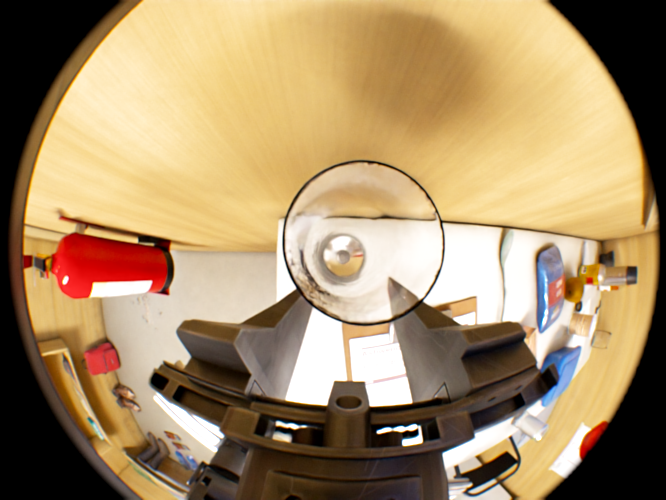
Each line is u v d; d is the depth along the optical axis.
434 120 0.076
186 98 0.053
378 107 0.073
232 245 0.662
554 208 0.149
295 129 0.090
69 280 0.118
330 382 0.244
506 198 0.157
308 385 0.242
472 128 0.074
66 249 0.116
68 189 0.063
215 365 0.054
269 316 0.079
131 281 0.305
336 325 0.253
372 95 0.066
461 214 0.237
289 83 0.059
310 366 0.246
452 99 0.059
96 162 0.061
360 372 0.241
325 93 0.066
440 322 0.069
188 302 0.944
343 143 0.104
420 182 0.152
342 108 0.075
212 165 0.117
